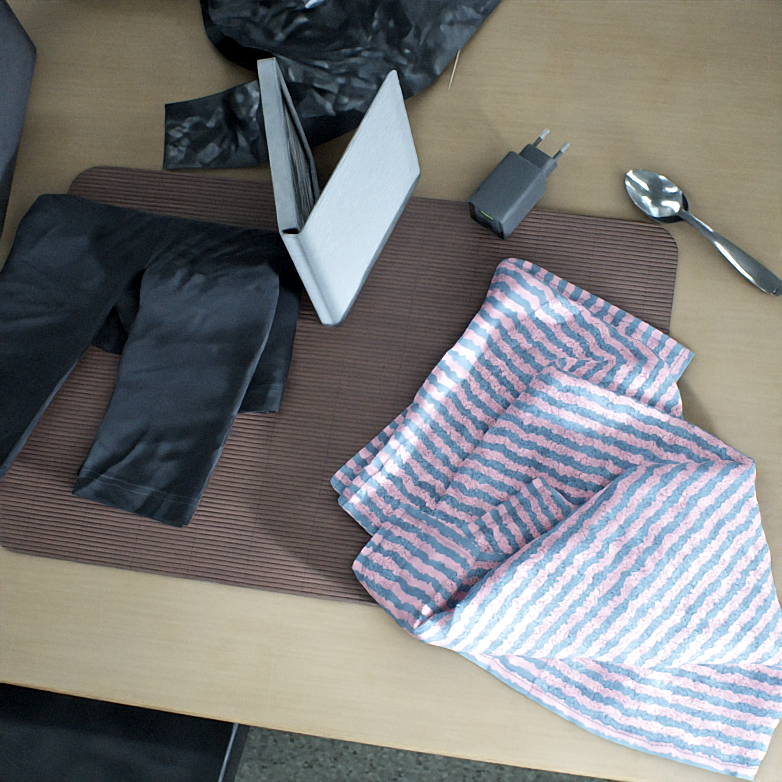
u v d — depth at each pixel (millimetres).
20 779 1446
